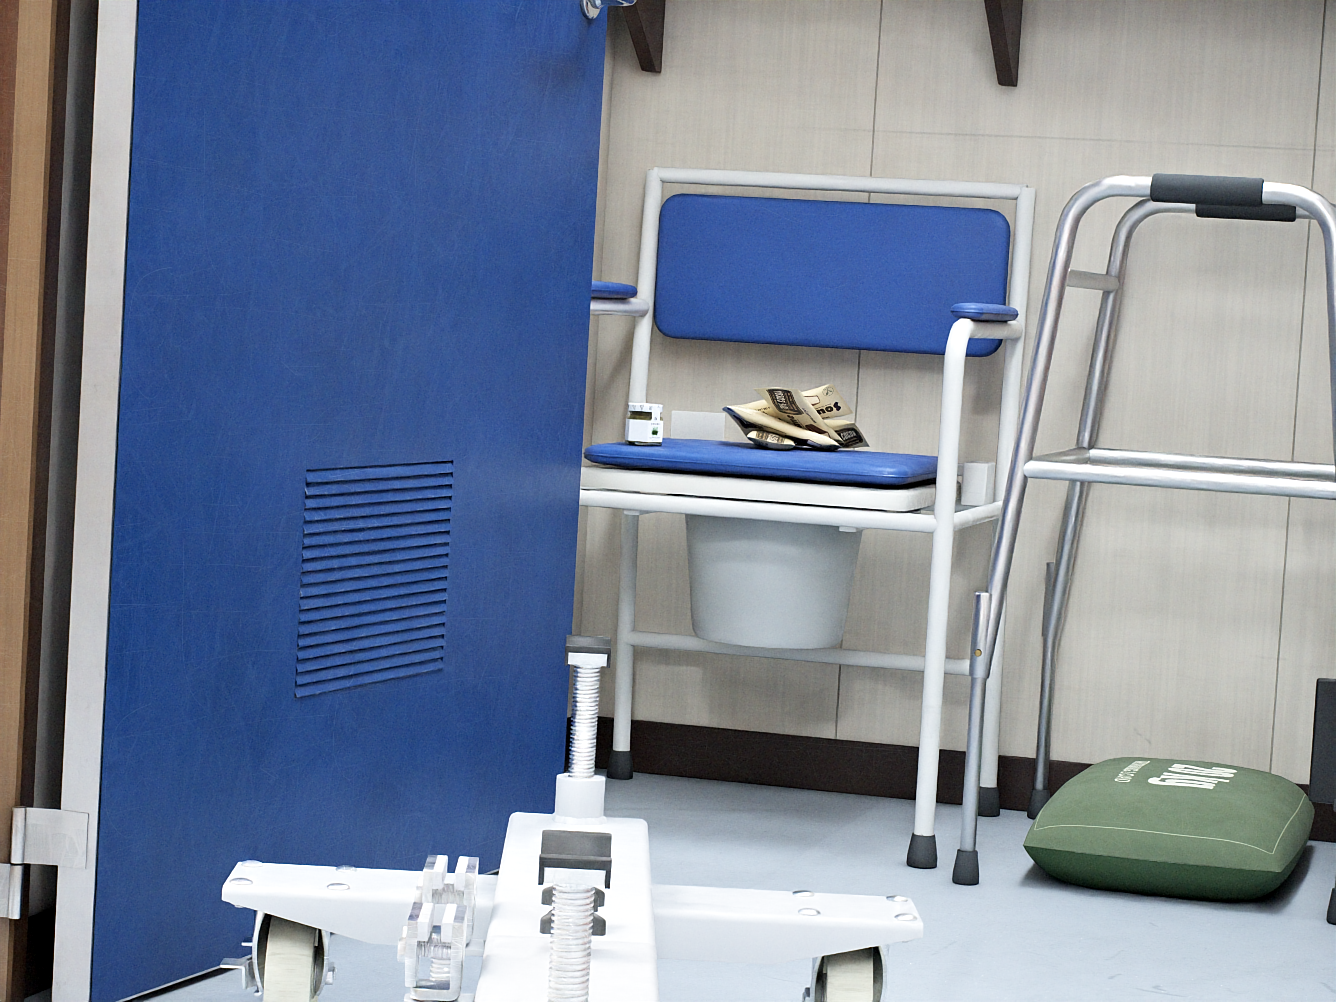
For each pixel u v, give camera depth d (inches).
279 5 120.69
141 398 113.63
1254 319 170.39
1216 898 150.23
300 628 126.10
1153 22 171.12
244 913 123.70
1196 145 170.80
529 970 89.47
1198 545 171.73
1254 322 170.40
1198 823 150.12
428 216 133.87
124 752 114.45
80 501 112.93
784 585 161.03
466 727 141.37
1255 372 170.50
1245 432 170.79
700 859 153.96
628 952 92.66
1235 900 150.53
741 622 161.66
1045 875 155.17
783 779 178.22
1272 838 150.12
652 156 178.92
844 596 163.45
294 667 125.93
